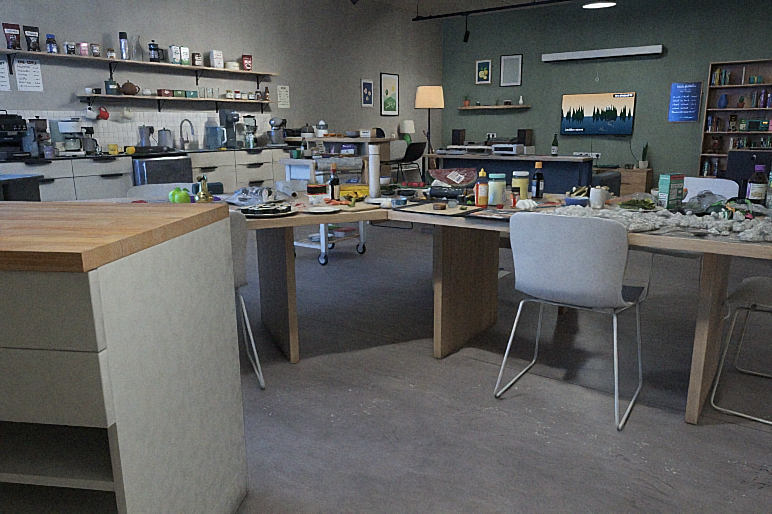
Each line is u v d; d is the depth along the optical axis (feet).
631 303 7.304
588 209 7.879
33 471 3.956
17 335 3.583
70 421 3.669
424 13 32.290
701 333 7.060
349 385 8.519
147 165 17.597
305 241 16.143
